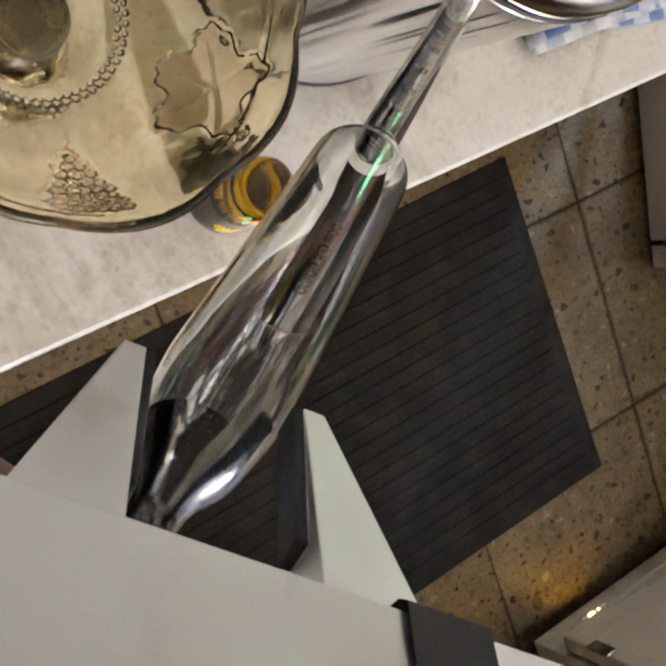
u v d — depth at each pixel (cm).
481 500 193.1
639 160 206.0
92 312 63.8
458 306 187.4
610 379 206.4
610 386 206.5
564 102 79.9
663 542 216.5
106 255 64.0
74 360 155.9
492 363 192.1
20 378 152.3
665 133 198.7
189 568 10.3
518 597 199.3
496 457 194.1
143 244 65.0
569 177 198.0
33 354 62.4
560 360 199.7
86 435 15.1
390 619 11.0
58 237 62.5
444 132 74.9
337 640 10.5
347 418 178.4
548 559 202.1
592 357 203.8
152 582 9.9
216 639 9.7
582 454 204.0
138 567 10.0
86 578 9.6
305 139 69.8
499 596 197.1
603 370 205.4
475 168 187.6
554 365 198.8
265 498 172.1
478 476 192.4
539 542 200.7
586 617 200.4
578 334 201.7
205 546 10.6
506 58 77.0
